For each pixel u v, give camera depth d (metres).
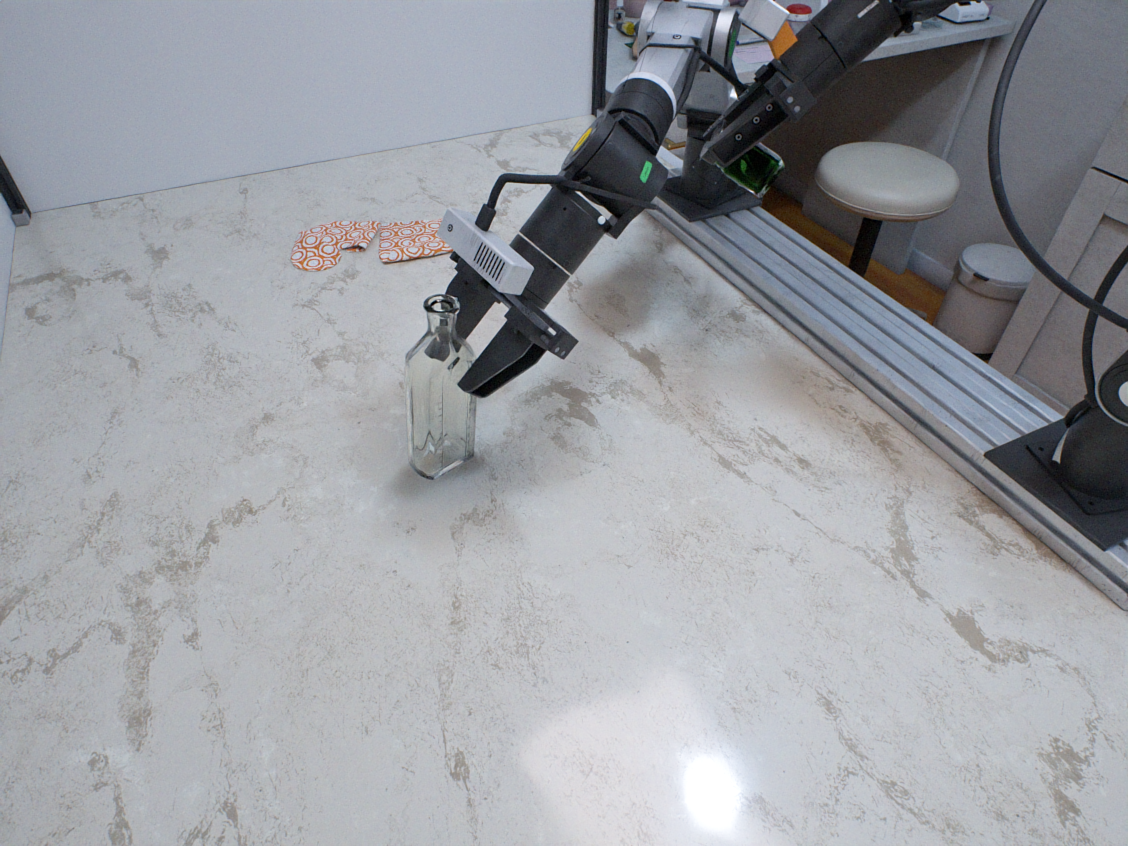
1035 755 0.539
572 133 1.380
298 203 1.162
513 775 0.524
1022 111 1.949
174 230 1.094
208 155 1.189
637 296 0.978
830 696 0.570
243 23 1.098
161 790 0.514
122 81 1.076
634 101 0.604
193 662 0.585
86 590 0.633
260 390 0.829
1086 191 1.505
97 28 1.025
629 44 1.678
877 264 2.446
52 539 0.673
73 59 1.034
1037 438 0.719
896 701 0.568
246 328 0.916
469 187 1.210
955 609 0.629
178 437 0.772
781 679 0.580
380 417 0.799
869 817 0.506
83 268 1.014
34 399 0.814
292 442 0.769
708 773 0.527
